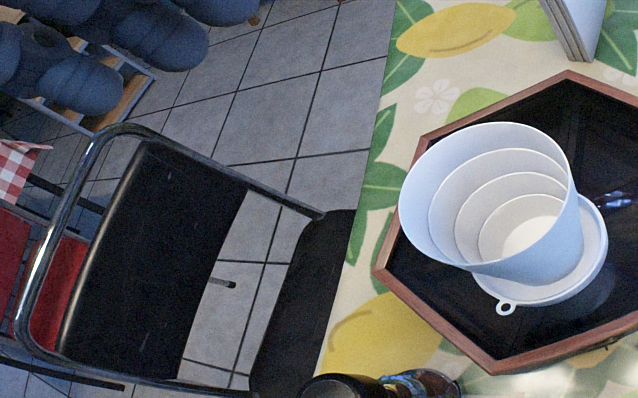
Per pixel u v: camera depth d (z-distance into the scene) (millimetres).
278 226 1500
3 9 2018
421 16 515
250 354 1255
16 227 1047
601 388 209
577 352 221
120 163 2314
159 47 100
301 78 1874
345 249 755
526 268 183
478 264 169
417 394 249
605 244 218
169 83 2494
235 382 1215
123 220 586
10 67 93
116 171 2293
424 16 512
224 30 2489
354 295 367
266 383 671
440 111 427
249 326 1322
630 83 325
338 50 1846
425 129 426
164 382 575
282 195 779
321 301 718
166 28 99
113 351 522
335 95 1707
